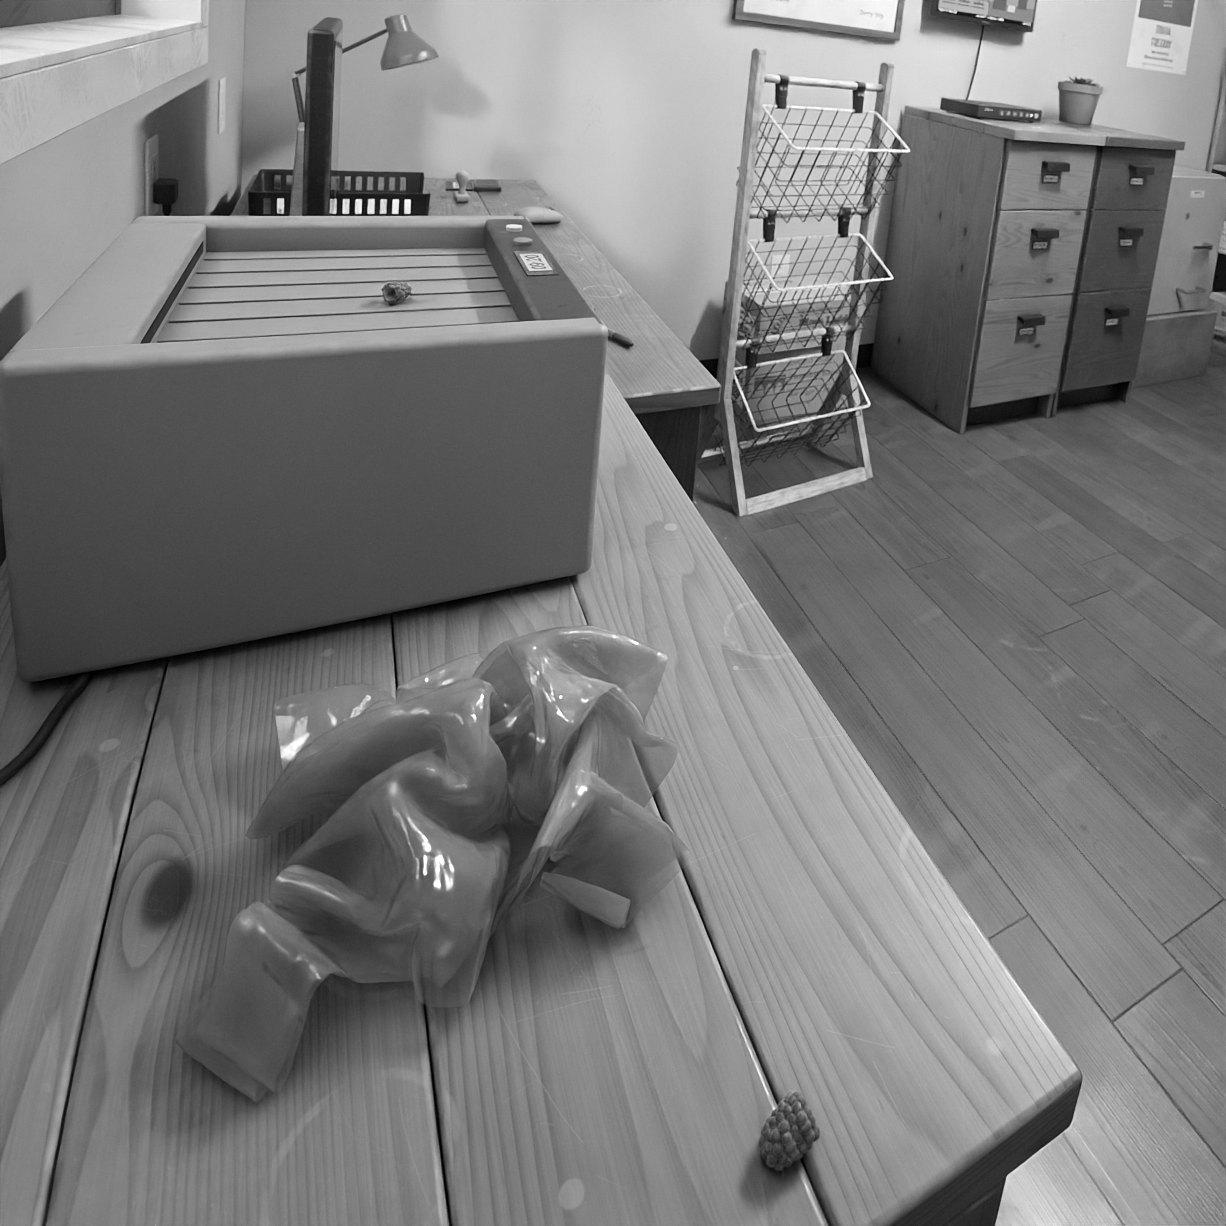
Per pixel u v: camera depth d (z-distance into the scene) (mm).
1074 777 1455
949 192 2871
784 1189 307
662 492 802
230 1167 285
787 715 551
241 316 620
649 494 796
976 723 1556
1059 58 3516
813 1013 373
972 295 2750
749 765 508
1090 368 3044
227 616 524
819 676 1628
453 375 574
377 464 558
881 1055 359
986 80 3329
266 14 2054
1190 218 3434
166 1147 287
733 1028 363
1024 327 2820
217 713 486
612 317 1395
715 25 2692
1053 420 2989
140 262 632
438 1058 334
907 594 1917
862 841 466
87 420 467
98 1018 323
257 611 533
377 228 831
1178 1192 878
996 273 2704
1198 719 1627
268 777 450
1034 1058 365
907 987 390
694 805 475
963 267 2794
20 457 452
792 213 2250
